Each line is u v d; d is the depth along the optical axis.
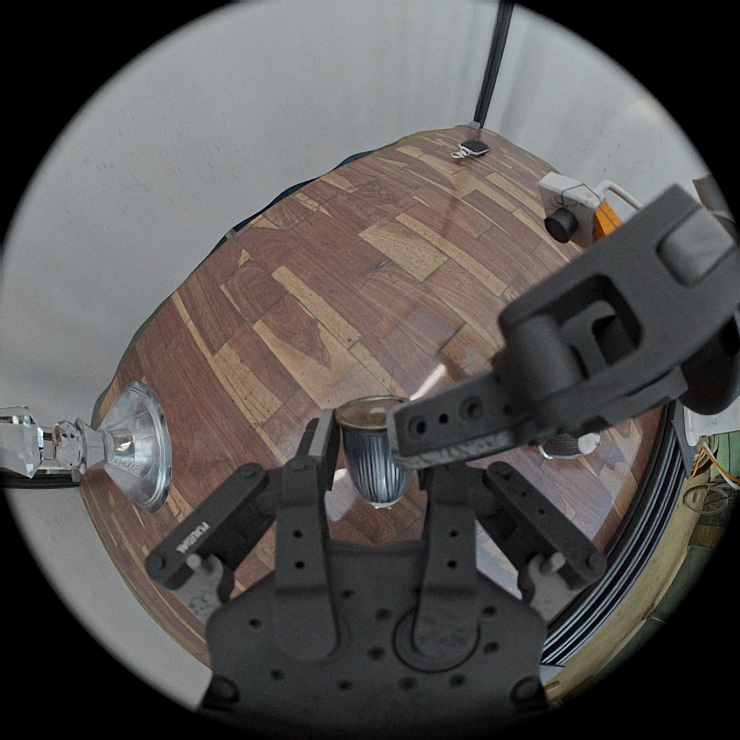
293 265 0.217
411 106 0.231
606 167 0.184
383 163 0.263
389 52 0.111
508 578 0.139
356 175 0.255
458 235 0.224
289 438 0.178
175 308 0.212
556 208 0.080
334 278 0.212
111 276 0.131
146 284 0.179
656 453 0.143
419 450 0.062
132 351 0.201
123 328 0.186
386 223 0.229
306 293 0.209
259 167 0.192
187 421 0.181
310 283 0.211
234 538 0.055
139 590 0.113
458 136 0.299
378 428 0.090
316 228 0.229
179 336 0.203
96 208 0.069
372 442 0.093
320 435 0.096
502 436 0.054
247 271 0.218
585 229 0.071
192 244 0.199
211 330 0.203
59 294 0.077
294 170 0.231
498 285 0.209
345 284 0.210
